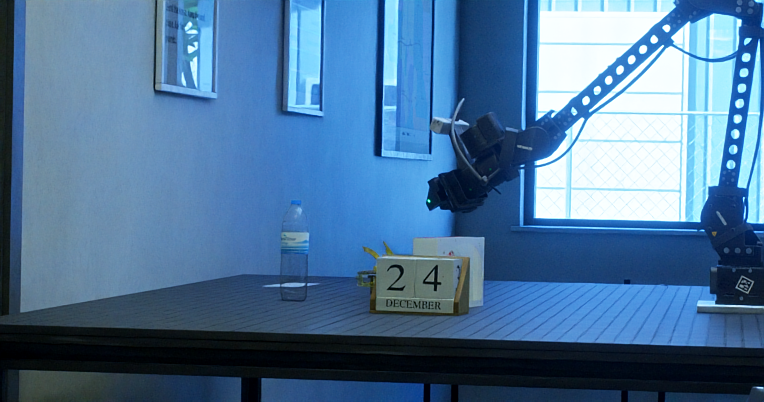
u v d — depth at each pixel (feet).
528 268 29.217
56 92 13.047
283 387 19.270
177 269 15.771
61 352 10.615
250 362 10.503
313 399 20.539
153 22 15.028
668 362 10.138
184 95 15.852
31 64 12.600
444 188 13.344
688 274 28.854
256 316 11.622
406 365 10.363
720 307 12.802
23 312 11.558
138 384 14.867
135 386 14.799
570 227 29.050
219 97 16.844
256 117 18.050
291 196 19.416
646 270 28.948
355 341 10.358
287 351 10.416
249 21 17.739
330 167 21.078
